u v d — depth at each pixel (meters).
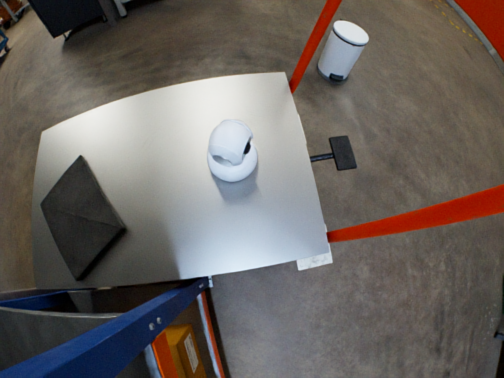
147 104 0.495
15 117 0.769
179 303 0.386
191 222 0.457
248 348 0.730
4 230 0.662
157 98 0.500
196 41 0.945
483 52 1.521
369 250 0.836
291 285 0.786
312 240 0.475
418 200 0.902
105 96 0.845
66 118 0.806
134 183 0.458
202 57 0.926
